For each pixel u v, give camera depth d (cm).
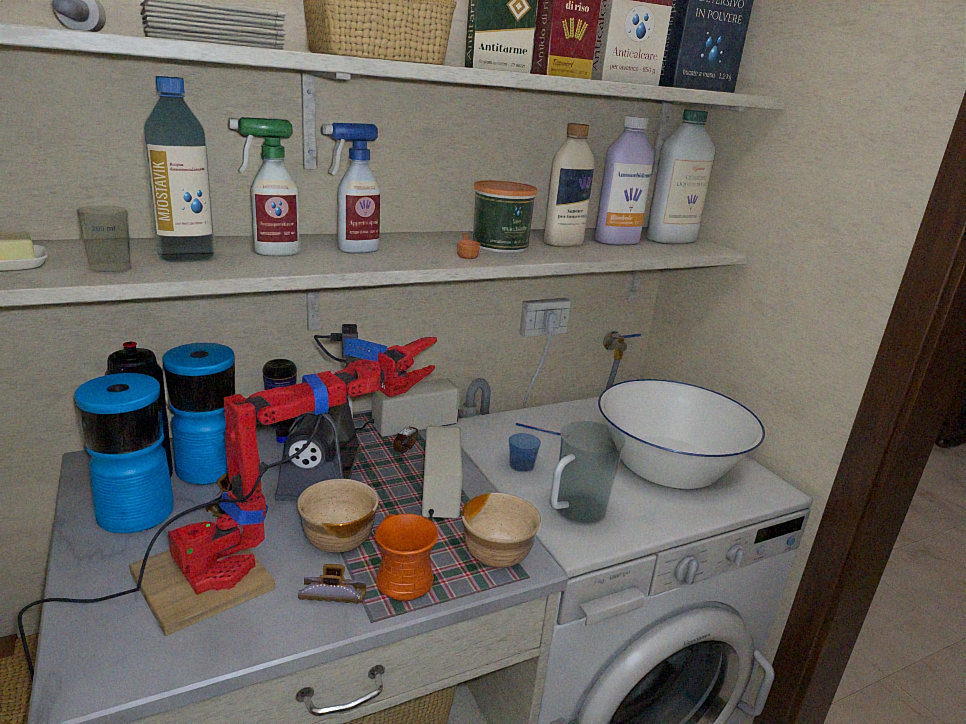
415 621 92.5
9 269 92.4
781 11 132.7
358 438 135.7
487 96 133.3
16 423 118.2
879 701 196.2
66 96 103.4
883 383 120.8
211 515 109.5
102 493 101.1
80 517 106.3
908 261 114.6
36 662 81.4
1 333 111.8
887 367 119.8
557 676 119.8
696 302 161.8
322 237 125.4
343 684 93.6
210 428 113.7
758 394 148.0
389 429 136.4
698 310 161.5
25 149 103.7
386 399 133.7
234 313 127.7
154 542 102.4
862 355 125.3
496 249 126.0
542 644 110.2
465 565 103.5
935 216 109.8
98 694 77.9
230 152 116.6
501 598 98.3
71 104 104.1
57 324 115.0
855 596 137.4
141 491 102.0
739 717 159.2
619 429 130.4
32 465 122.1
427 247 125.2
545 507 124.6
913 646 217.7
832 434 132.7
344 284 105.7
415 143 130.5
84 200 109.8
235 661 83.7
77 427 123.0
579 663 121.3
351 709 90.2
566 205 131.2
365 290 137.7
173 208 99.6
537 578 102.3
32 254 94.1
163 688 79.3
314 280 103.3
